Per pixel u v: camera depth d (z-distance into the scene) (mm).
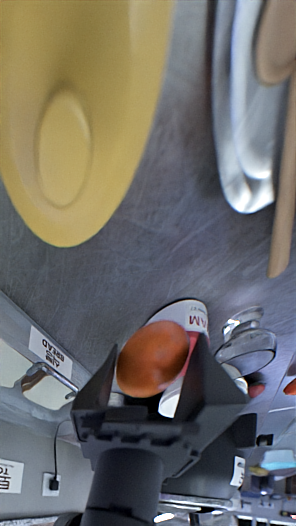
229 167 112
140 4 60
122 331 244
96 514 118
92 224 112
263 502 3256
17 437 523
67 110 69
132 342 138
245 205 124
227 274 170
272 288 177
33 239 160
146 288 189
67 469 690
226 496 387
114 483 120
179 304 195
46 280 191
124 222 144
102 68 69
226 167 112
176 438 105
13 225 152
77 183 85
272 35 80
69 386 248
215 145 109
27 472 553
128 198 132
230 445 367
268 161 111
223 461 363
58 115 70
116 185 97
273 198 120
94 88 72
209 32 82
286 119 94
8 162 93
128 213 139
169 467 133
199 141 108
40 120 72
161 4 60
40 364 211
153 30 64
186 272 172
